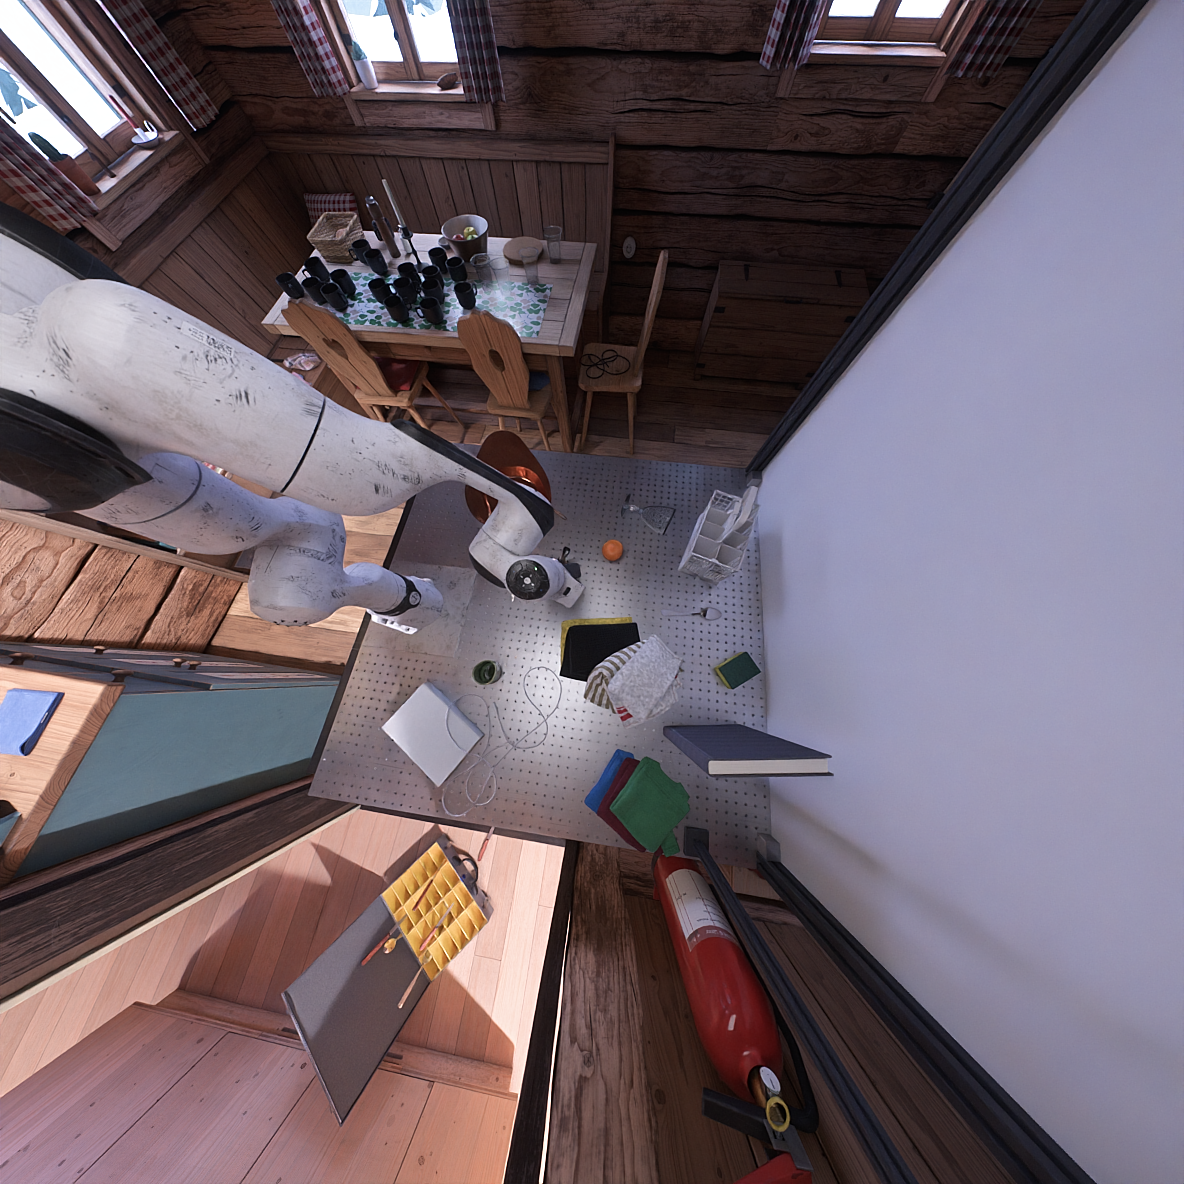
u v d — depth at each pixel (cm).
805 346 180.5
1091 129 28.5
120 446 19.1
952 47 106.5
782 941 71.3
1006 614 30.6
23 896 54.5
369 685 74.3
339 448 23.6
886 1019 33.9
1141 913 21.3
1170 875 20.4
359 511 27.9
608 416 202.7
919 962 34.2
